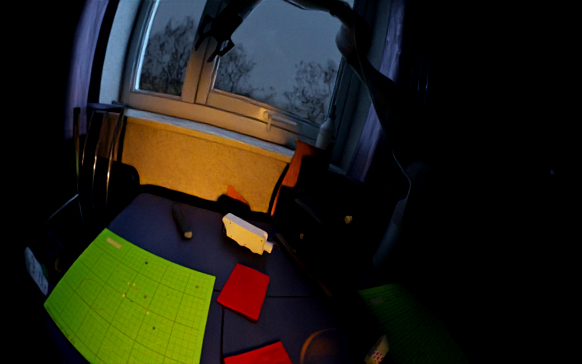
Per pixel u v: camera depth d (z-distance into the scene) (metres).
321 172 0.577
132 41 0.360
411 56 0.385
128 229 0.233
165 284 0.196
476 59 0.545
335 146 0.767
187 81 0.519
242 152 0.531
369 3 0.538
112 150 0.283
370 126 0.513
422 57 0.382
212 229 0.371
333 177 0.606
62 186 0.178
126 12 0.248
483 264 0.270
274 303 0.261
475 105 0.835
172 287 0.199
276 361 0.166
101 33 0.195
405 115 0.330
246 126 0.645
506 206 0.198
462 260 0.649
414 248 0.649
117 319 0.100
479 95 0.823
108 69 0.291
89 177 0.346
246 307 0.229
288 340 0.205
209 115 0.591
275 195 0.556
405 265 0.456
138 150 0.422
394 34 0.396
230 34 0.390
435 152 0.791
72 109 0.150
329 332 0.232
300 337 0.214
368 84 0.354
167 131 0.439
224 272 0.280
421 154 0.751
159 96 0.510
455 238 0.443
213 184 0.541
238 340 0.181
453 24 0.487
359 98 0.694
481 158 0.333
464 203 0.386
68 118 0.141
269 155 0.521
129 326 0.107
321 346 0.205
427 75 0.417
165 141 0.447
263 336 0.200
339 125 0.745
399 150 0.400
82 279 0.088
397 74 0.392
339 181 0.303
